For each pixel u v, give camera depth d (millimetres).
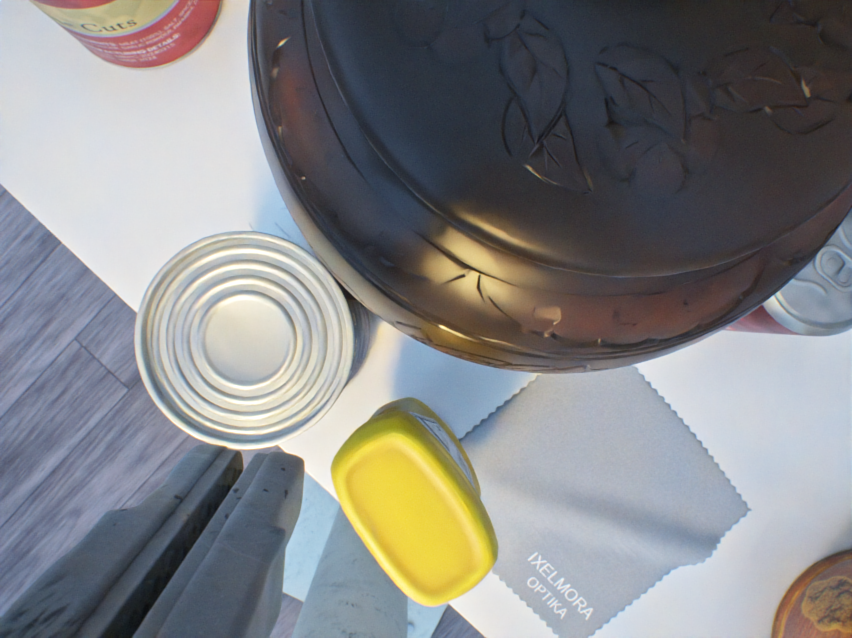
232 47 350
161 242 354
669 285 150
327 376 244
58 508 1258
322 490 1257
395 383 361
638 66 117
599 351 163
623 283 148
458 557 218
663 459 367
